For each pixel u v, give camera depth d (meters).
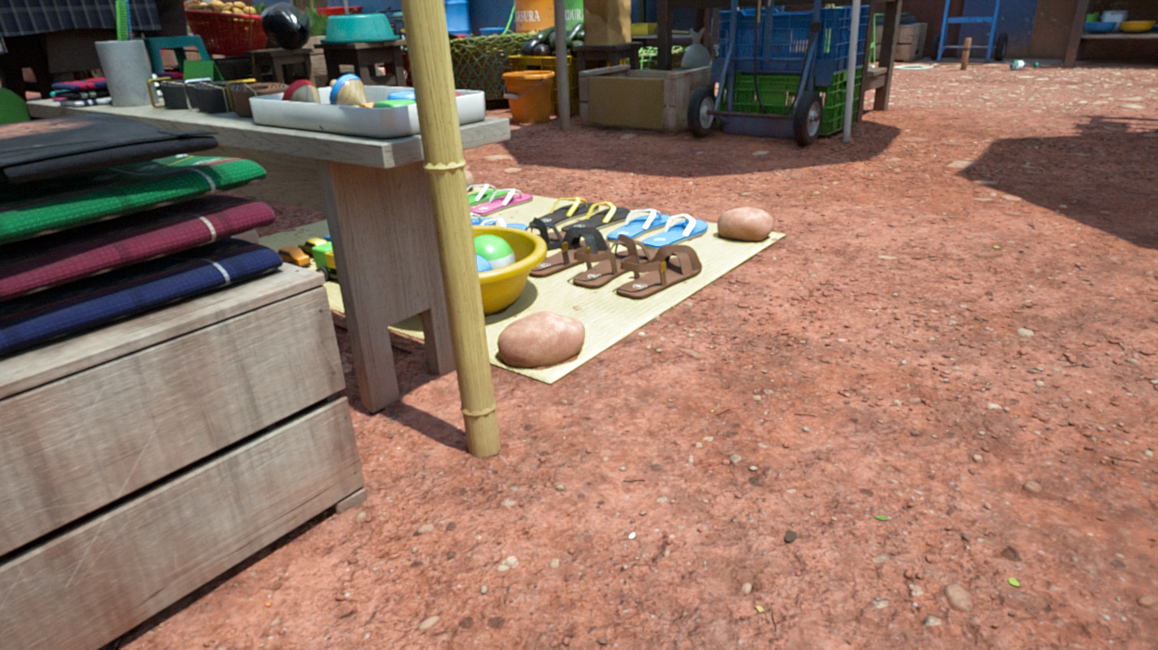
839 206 1.975
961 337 1.207
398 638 0.677
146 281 0.669
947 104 3.583
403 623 0.693
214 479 0.702
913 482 0.861
